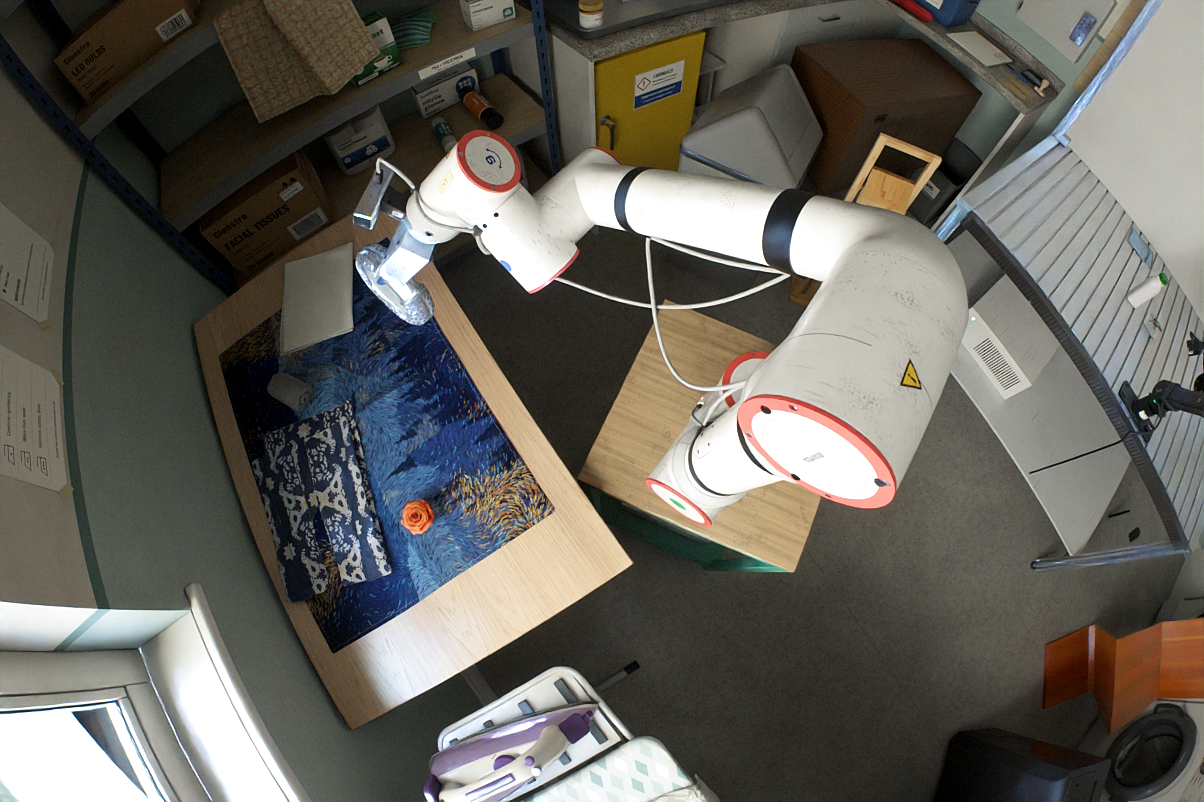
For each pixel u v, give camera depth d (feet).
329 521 2.634
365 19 3.115
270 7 2.247
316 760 1.885
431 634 2.476
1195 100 2.164
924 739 4.450
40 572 0.986
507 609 2.532
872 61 4.368
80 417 1.585
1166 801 1.931
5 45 0.908
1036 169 3.954
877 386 0.851
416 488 2.735
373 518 2.661
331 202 4.705
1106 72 3.035
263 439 2.795
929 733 4.471
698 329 3.195
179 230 3.224
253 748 1.570
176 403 2.562
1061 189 3.883
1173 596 4.587
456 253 6.063
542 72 4.379
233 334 3.089
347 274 3.193
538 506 2.715
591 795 2.058
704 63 5.879
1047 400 5.072
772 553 2.735
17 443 1.096
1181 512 2.681
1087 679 4.390
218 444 2.872
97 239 2.162
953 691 4.629
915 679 4.722
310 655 2.401
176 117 3.249
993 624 4.875
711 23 4.158
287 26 2.445
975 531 5.287
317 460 2.766
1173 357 3.220
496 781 1.739
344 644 2.432
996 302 4.918
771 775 4.430
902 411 0.850
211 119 3.566
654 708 4.737
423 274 3.212
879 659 4.834
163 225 3.056
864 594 5.097
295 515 2.651
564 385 5.927
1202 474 2.801
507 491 2.741
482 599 2.548
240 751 1.557
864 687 4.732
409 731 2.909
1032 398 5.080
